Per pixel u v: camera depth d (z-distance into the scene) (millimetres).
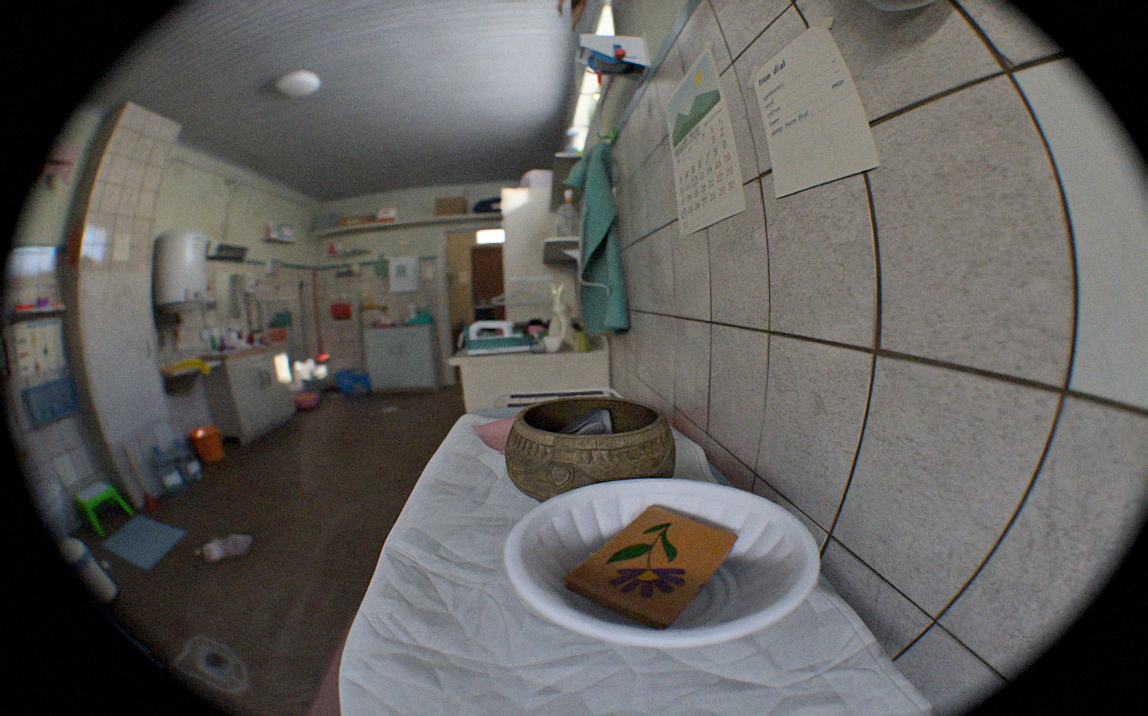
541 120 2432
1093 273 68
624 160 969
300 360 3477
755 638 157
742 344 461
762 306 409
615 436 306
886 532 206
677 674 134
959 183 142
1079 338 82
